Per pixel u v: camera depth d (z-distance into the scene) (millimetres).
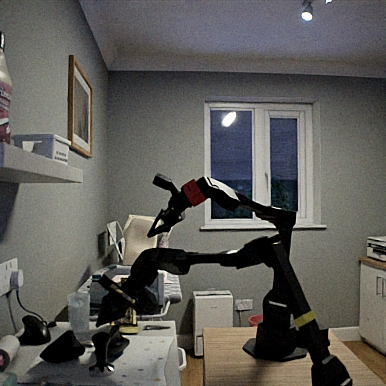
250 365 1190
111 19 2587
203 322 3181
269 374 1124
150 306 949
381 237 3395
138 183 3395
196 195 1104
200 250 3435
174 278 1879
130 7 2423
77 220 2168
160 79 3405
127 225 2283
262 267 3475
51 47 1627
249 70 3454
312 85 3503
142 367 934
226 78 3447
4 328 1125
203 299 3180
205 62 3399
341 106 3524
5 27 1127
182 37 2915
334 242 3522
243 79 3458
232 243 3455
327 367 731
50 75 1624
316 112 3585
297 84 3493
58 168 989
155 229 1190
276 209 1258
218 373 1137
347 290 3533
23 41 1287
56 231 1732
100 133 2979
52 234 1668
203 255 920
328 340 1362
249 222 3638
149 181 3401
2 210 1134
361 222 3541
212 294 3235
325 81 3512
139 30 2777
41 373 886
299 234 3498
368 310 3346
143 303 942
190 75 3424
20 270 1188
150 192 3402
